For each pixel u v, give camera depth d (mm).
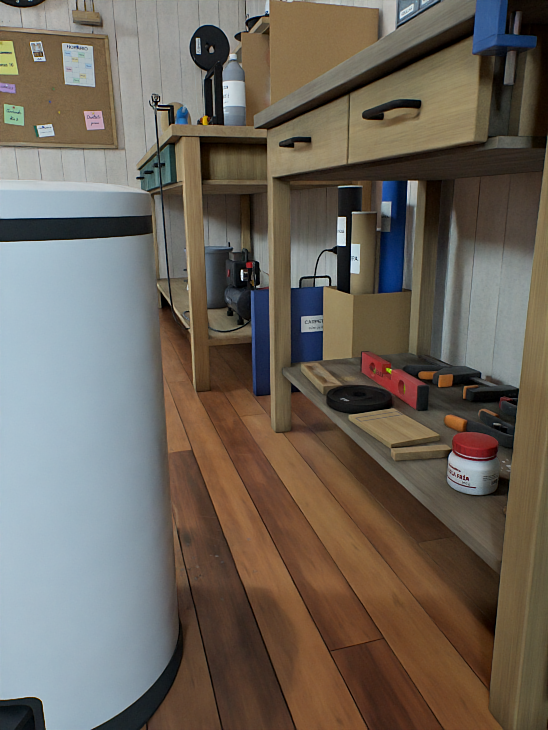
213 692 715
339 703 697
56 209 512
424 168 947
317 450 1404
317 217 2399
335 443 1444
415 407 1158
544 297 537
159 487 680
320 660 761
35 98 3003
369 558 976
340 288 1693
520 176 1231
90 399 567
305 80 1719
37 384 535
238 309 2002
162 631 713
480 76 602
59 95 3029
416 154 768
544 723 653
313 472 1289
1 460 541
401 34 689
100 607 622
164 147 1971
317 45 1705
